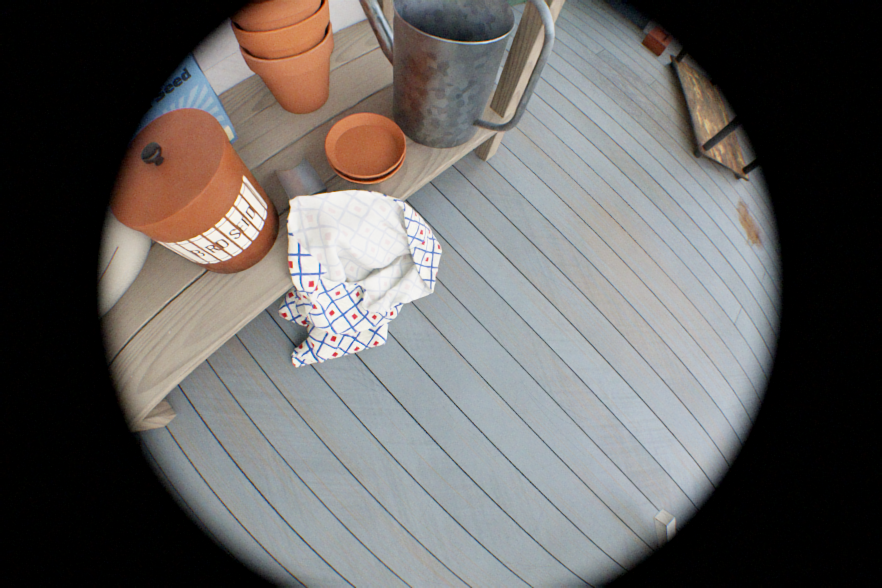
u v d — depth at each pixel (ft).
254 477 1.774
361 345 2.060
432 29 1.706
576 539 1.916
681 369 2.364
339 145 1.790
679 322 2.478
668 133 3.109
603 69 3.243
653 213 2.747
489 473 1.977
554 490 1.995
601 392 2.224
